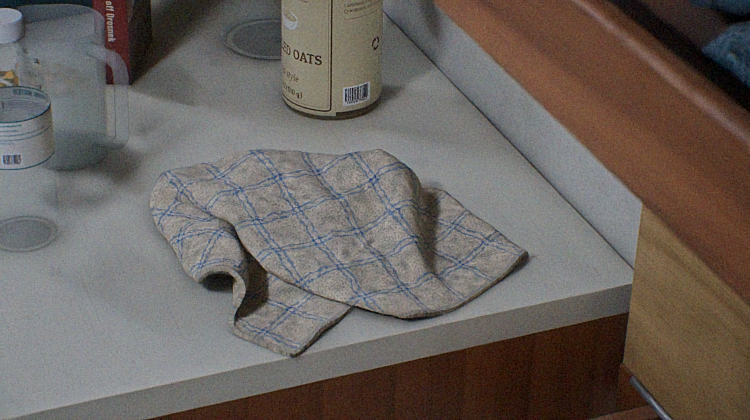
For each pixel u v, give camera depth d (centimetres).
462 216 147.8
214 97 169.1
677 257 129.7
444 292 138.5
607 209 146.5
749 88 66.8
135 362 130.7
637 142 61.9
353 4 159.4
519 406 143.9
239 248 137.9
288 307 136.8
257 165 146.3
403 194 144.4
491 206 152.0
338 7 159.1
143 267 142.2
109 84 171.0
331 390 135.0
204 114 165.9
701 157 57.9
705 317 127.3
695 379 130.4
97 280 140.4
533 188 154.9
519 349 140.6
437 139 162.5
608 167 64.4
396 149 160.7
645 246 134.1
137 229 147.4
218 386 130.5
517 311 138.4
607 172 145.2
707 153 57.5
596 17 63.3
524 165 158.5
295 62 163.5
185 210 146.1
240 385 131.3
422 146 161.3
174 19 184.7
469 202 152.5
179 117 165.3
